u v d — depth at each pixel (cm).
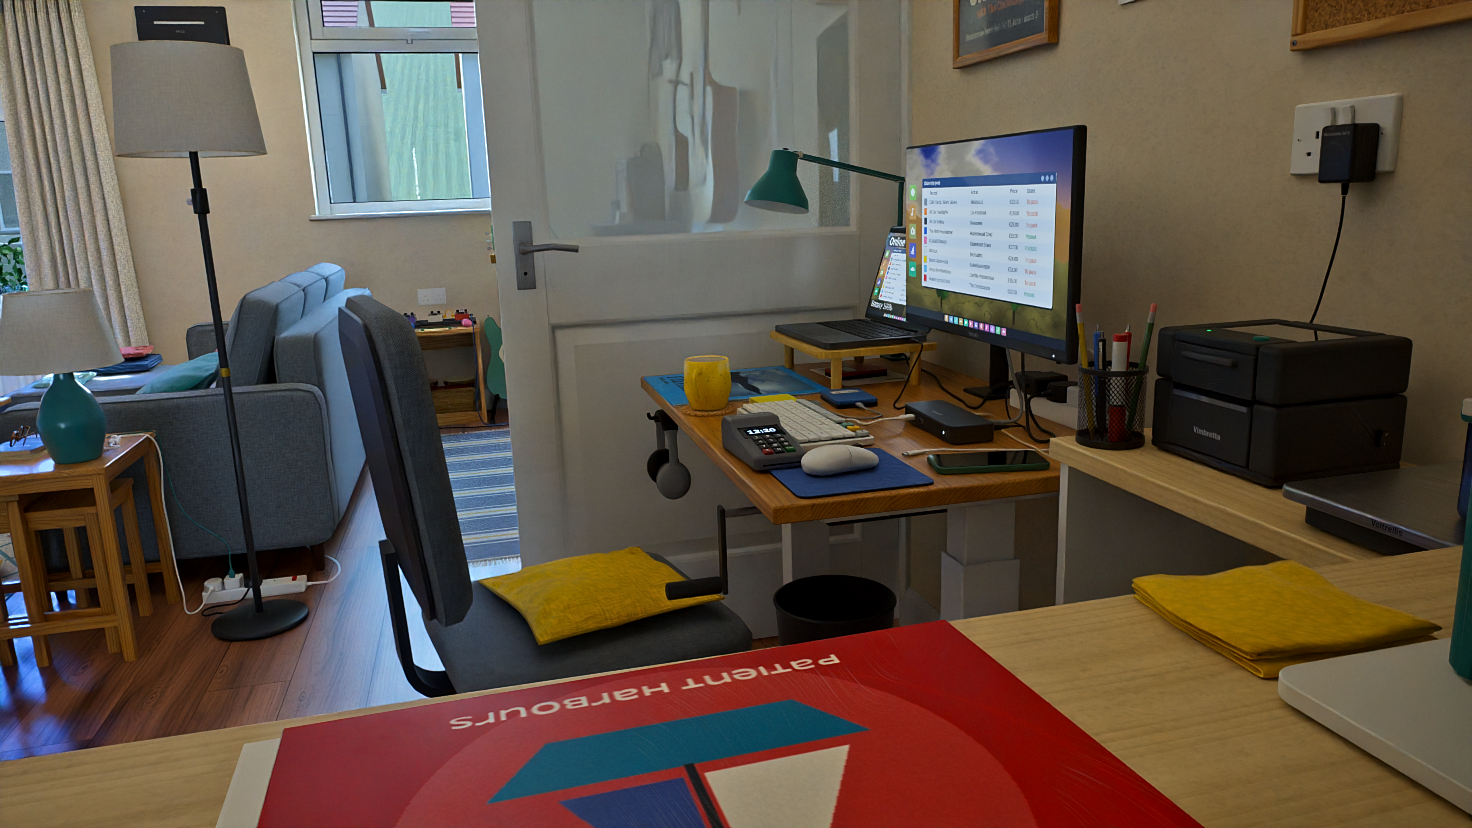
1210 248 142.9
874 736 40.6
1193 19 142.2
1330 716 40.2
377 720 43.3
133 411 290.4
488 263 542.8
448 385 534.8
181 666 254.6
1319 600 49.8
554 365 230.2
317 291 398.8
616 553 174.6
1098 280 169.1
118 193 485.9
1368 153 113.9
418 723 43.0
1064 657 47.9
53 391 248.0
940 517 236.8
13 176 467.8
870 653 47.9
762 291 238.7
